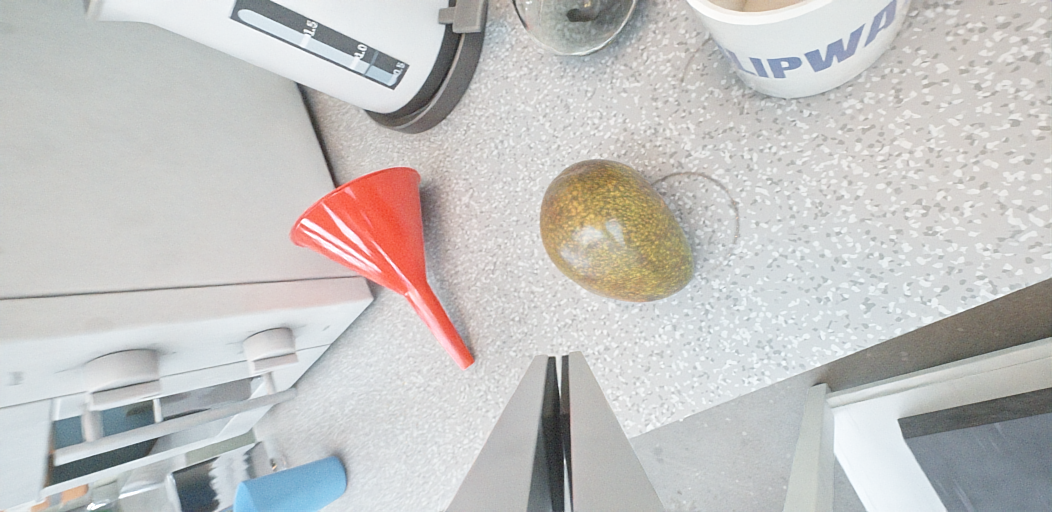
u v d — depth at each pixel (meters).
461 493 0.050
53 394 0.304
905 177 0.186
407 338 0.416
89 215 0.295
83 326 0.262
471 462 0.364
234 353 0.383
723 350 0.235
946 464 0.657
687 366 0.247
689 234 0.244
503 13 0.327
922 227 0.183
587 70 0.283
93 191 0.304
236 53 0.281
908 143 0.185
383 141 0.432
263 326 0.362
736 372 0.231
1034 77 0.162
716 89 0.233
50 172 0.293
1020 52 0.164
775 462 1.025
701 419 1.130
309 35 0.271
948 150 0.177
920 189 0.183
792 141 0.211
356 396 0.480
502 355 0.338
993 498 0.627
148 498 1.801
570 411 0.072
